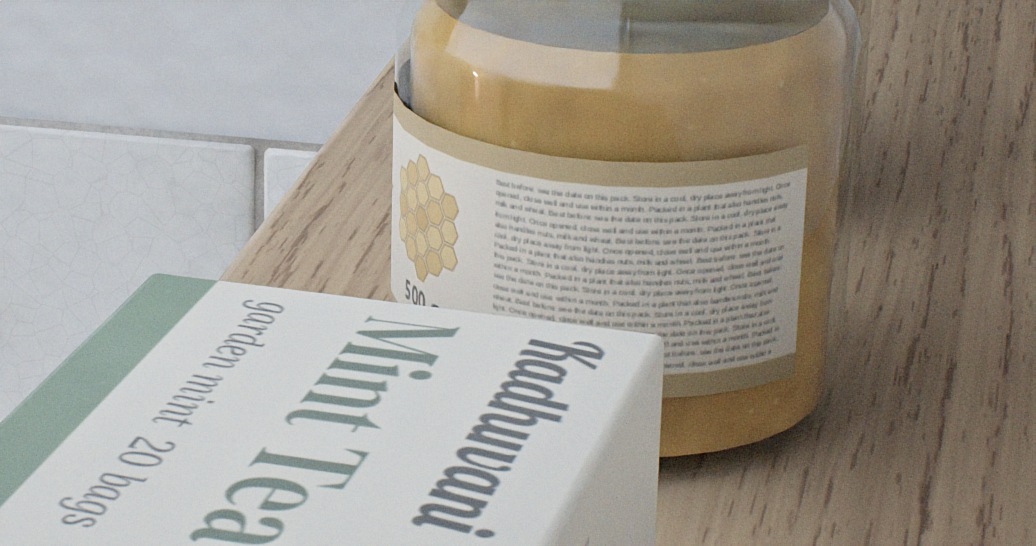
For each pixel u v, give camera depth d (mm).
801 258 485
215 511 309
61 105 955
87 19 942
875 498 484
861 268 581
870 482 490
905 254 588
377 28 917
